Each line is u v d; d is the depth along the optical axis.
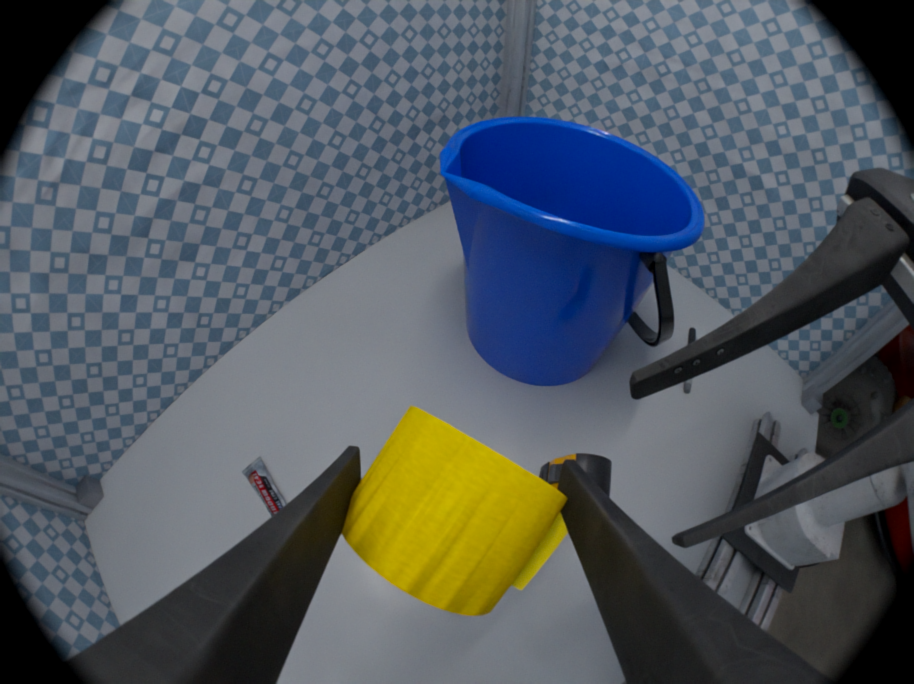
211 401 0.425
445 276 0.560
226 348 0.469
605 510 0.069
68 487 0.263
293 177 0.392
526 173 0.416
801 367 0.457
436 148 0.556
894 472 0.121
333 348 0.480
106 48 0.102
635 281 0.277
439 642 0.279
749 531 0.282
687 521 0.345
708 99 0.329
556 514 0.087
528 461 0.399
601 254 0.246
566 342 0.358
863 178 0.054
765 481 0.307
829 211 0.277
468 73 0.469
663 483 0.376
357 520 0.080
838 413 0.891
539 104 0.559
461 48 0.416
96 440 0.305
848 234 0.057
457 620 0.295
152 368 0.360
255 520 0.341
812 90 0.191
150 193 0.241
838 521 0.182
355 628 0.282
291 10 0.212
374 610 0.297
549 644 0.275
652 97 0.397
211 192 0.309
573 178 0.414
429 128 0.509
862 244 0.053
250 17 0.188
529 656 0.268
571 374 0.430
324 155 0.405
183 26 0.145
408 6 0.299
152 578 0.267
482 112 0.566
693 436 0.410
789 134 0.263
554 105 0.539
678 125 0.401
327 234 0.508
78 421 0.268
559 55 0.446
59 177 0.137
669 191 0.310
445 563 0.071
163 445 0.378
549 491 0.081
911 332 0.812
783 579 0.239
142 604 0.241
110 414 0.318
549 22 0.400
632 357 0.482
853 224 0.056
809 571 0.753
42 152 0.108
